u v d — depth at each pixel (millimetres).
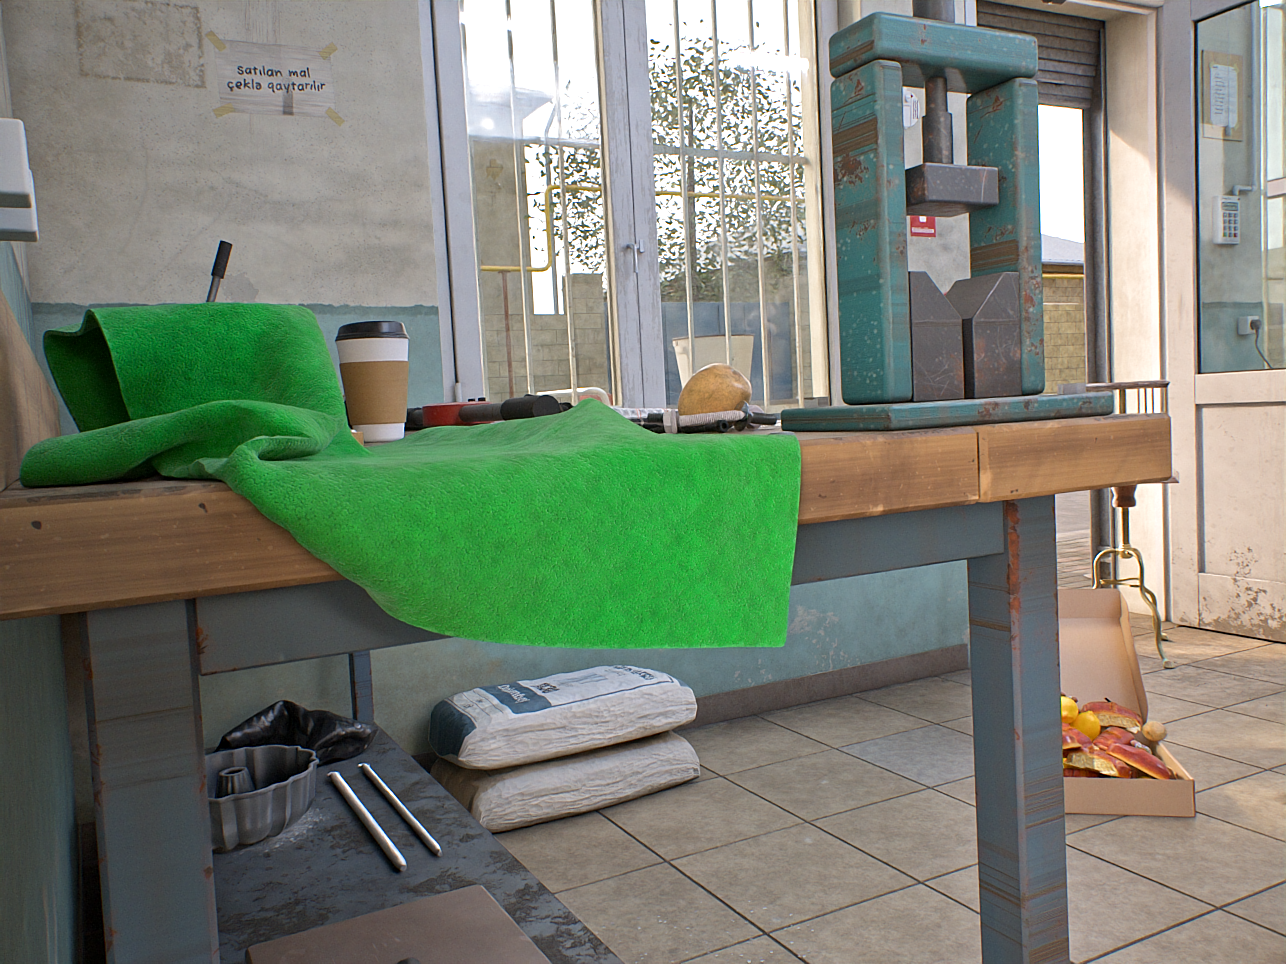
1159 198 3762
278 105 2328
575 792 2259
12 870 675
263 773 1844
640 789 2347
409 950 1098
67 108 2144
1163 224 3756
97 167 2171
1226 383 3542
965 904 1814
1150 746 2418
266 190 2323
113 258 2190
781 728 2828
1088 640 2599
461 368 2632
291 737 2097
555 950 1292
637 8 2838
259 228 2319
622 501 446
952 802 2262
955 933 1720
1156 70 3729
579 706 2271
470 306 2638
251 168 2307
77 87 2150
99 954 1807
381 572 391
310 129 2361
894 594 3196
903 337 587
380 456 502
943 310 603
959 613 3321
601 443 459
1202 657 3338
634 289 2849
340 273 2402
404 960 1043
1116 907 1781
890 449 524
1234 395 3521
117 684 412
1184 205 3625
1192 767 2401
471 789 2223
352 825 1726
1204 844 2005
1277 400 3399
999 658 651
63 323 2152
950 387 607
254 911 1441
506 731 2203
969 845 2046
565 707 2260
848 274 606
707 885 1932
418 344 2491
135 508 368
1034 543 643
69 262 2153
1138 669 2460
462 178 2617
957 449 544
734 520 475
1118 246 3971
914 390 595
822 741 2704
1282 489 3421
